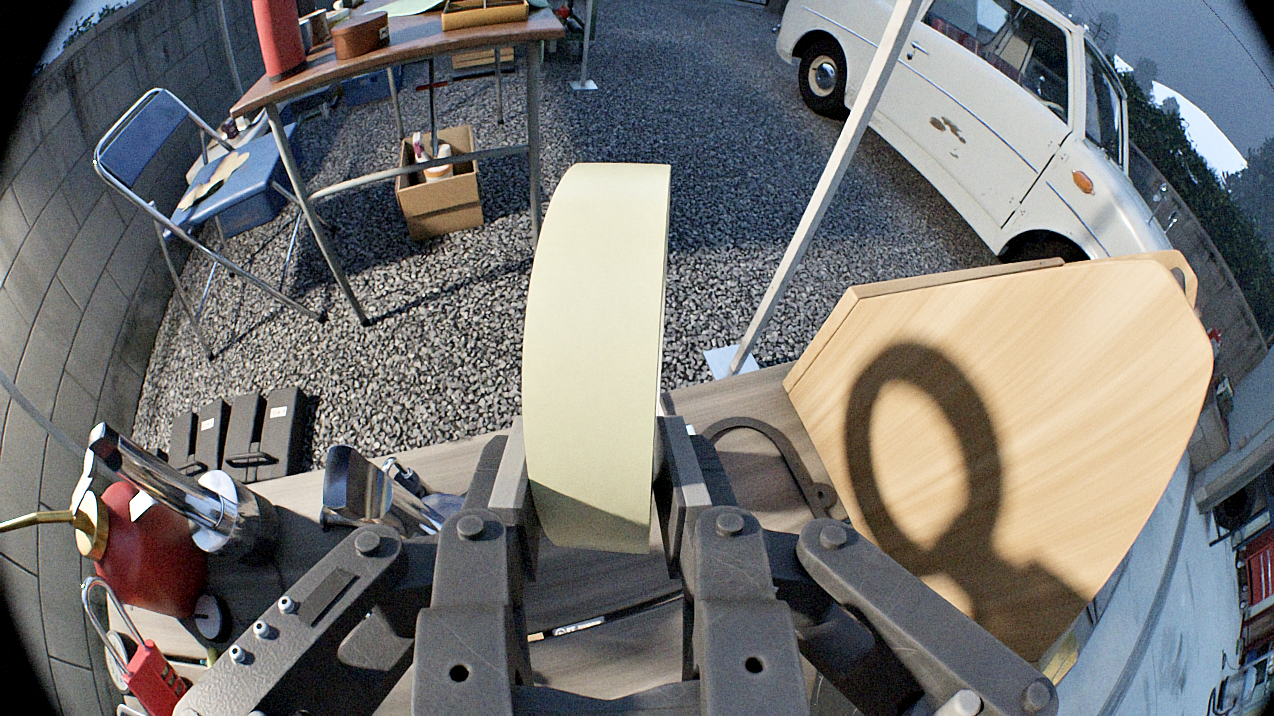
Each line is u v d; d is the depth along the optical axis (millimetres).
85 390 402
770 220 1480
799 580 67
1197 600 771
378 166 1378
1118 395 95
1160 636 700
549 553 236
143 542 107
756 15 4036
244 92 1236
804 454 296
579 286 78
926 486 203
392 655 58
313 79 418
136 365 678
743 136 1839
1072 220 985
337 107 1667
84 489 65
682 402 304
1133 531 86
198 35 656
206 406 708
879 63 437
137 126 324
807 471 289
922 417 200
